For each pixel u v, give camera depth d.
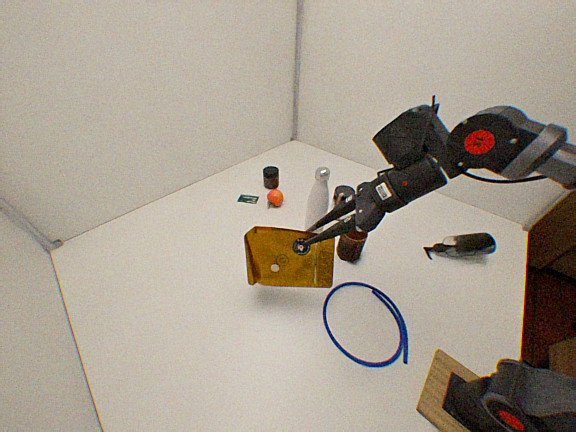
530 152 0.185
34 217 0.627
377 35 0.814
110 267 0.637
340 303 0.560
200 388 0.425
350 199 0.380
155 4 0.605
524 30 0.578
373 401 0.412
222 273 0.626
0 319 0.332
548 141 0.179
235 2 0.755
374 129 0.999
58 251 0.680
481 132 0.204
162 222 0.785
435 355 0.464
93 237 0.727
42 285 0.512
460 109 0.755
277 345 0.485
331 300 0.566
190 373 0.443
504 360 0.339
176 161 0.873
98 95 0.608
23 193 0.587
